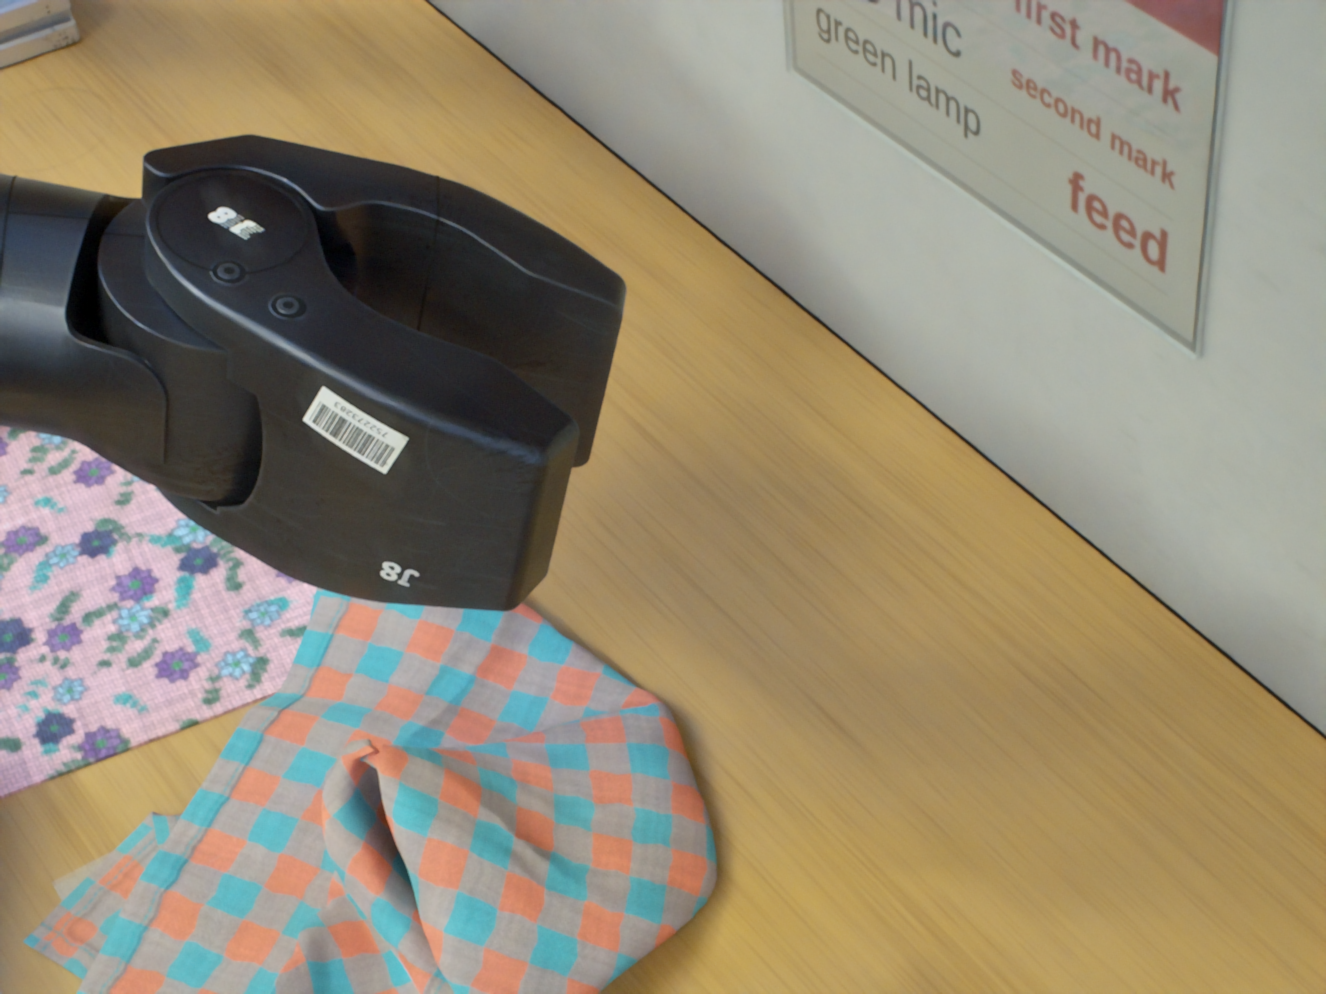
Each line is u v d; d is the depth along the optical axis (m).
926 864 0.785
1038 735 0.816
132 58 1.139
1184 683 0.824
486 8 1.091
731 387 0.945
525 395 0.598
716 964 0.768
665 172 1.018
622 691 0.838
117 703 0.867
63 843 0.829
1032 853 0.784
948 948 0.763
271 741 0.828
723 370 0.952
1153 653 0.834
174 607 0.895
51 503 0.939
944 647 0.846
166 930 0.787
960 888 0.778
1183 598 0.836
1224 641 0.827
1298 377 0.722
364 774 0.761
